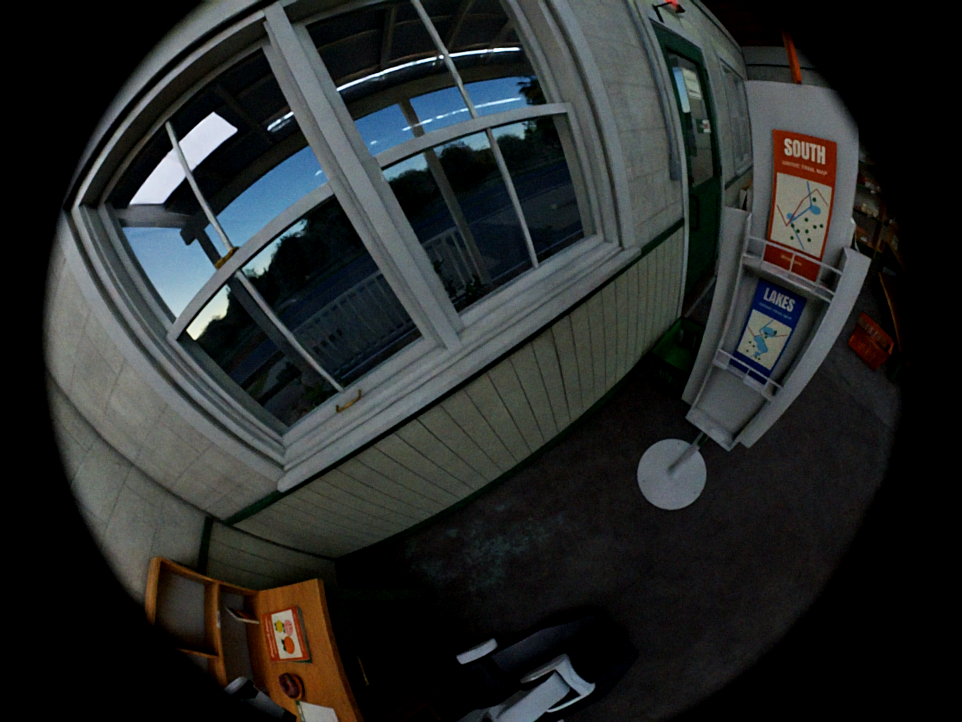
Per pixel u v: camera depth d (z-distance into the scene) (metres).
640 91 0.553
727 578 0.376
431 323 0.707
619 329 1.095
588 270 0.838
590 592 0.660
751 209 0.206
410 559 1.049
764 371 0.276
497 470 1.181
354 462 0.746
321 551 0.941
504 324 0.787
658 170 0.778
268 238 0.427
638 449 1.095
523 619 0.652
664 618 0.404
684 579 0.500
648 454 1.038
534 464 1.297
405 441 0.810
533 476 1.243
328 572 0.905
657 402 1.232
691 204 1.010
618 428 1.240
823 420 0.463
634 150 0.678
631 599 0.552
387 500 0.925
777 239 0.174
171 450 0.378
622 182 0.710
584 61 0.428
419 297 0.635
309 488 0.707
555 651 0.417
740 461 0.725
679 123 0.688
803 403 0.623
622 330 1.114
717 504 0.663
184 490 0.432
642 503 0.880
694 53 0.489
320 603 0.388
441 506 1.140
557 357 0.955
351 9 0.211
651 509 0.835
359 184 0.445
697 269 1.405
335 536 0.915
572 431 1.357
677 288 1.271
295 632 0.277
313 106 0.307
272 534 0.725
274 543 0.760
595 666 0.260
